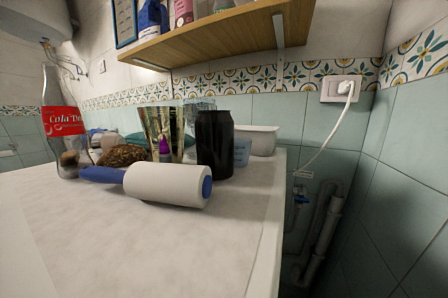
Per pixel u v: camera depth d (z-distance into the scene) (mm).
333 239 512
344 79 351
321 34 369
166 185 140
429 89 196
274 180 226
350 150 423
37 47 1100
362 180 384
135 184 147
